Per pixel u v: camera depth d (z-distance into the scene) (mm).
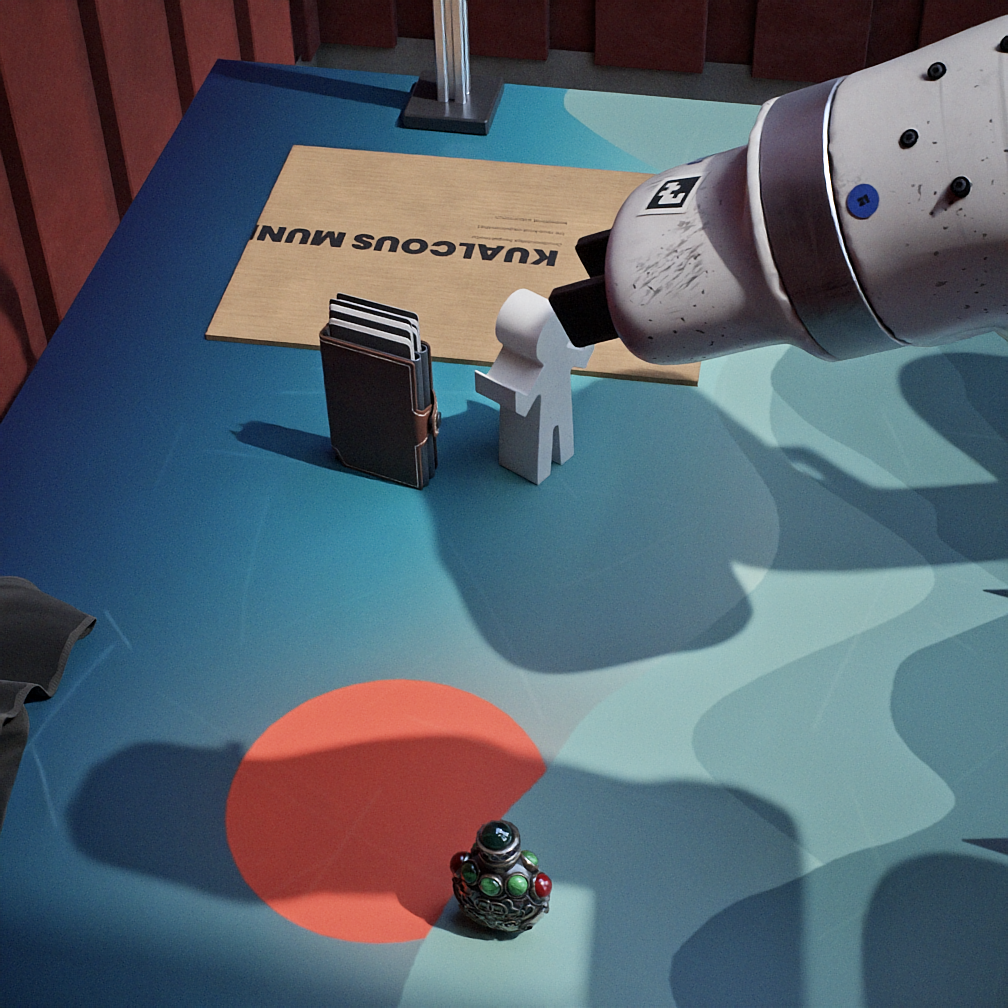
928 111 480
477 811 869
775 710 910
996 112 469
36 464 1051
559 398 1005
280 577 982
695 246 520
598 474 1035
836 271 497
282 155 1274
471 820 866
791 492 1021
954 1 2235
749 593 967
